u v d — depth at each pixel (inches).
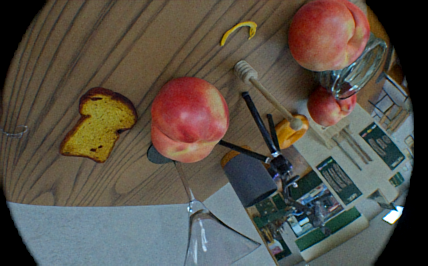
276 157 10.46
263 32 8.04
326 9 6.02
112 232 13.55
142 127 9.28
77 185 10.38
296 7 7.65
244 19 7.16
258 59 9.21
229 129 13.18
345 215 220.58
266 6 7.07
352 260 144.54
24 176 7.93
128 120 8.09
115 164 10.53
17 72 4.78
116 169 10.92
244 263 23.18
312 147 76.42
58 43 4.94
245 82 8.56
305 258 234.83
